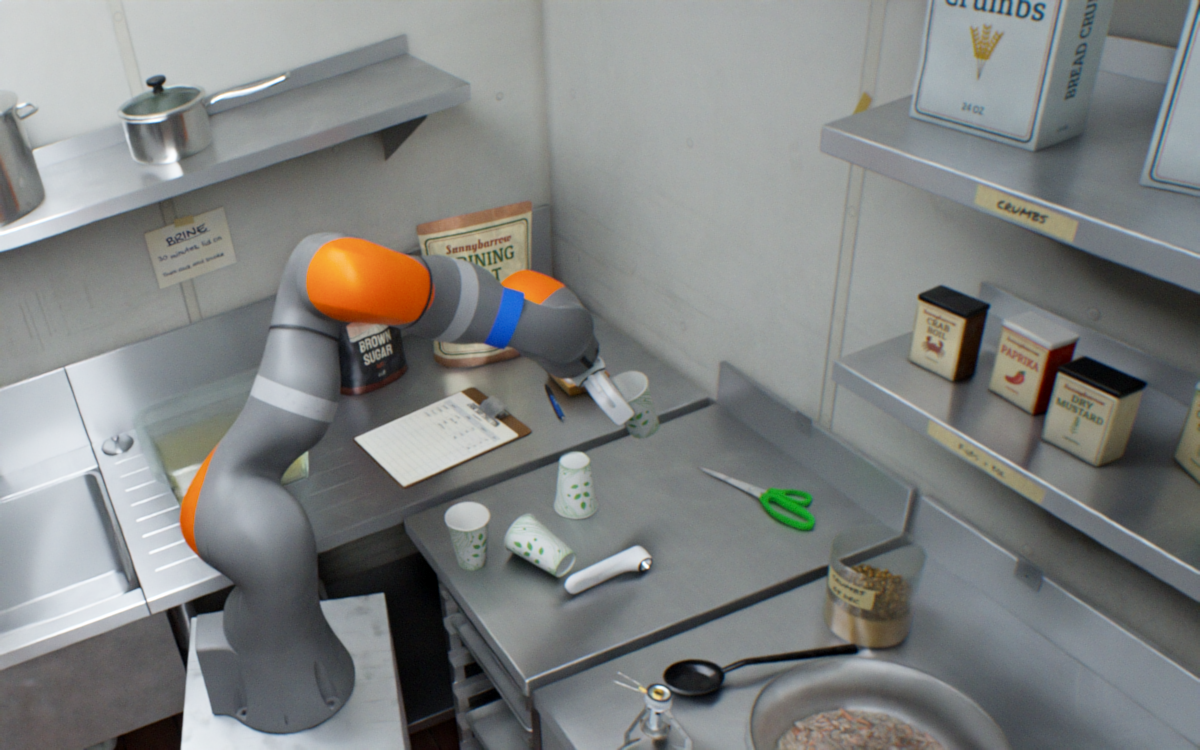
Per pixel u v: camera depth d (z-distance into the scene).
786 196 1.846
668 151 2.122
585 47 2.278
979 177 1.125
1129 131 1.134
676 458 2.109
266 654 1.768
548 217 2.649
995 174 1.123
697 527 1.946
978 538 1.667
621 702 1.675
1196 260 0.942
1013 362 1.338
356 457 2.338
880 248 1.683
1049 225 1.063
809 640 1.693
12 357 2.460
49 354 2.482
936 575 1.743
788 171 1.821
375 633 1.969
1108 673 1.520
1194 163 1.001
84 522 2.582
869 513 1.883
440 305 1.661
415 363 2.592
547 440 2.242
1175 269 0.962
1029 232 1.428
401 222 2.562
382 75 2.260
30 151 2.042
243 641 1.772
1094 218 1.019
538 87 2.483
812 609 1.741
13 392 2.488
